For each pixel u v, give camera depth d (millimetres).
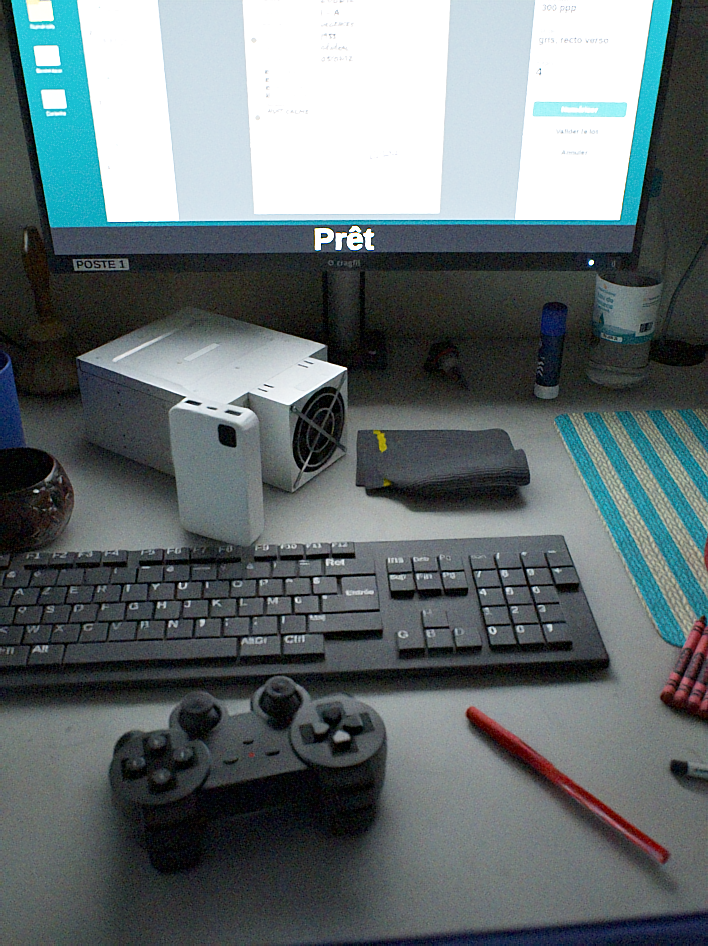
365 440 906
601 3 774
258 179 854
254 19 778
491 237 887
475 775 583
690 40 966
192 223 877
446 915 504
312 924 499
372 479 846
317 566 720
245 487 742
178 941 491
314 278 1093
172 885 519
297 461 865
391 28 784
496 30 785
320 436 857
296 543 741
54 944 489
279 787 529
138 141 833
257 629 667
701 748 599
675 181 1040
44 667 643
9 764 588
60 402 985
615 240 890
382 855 535
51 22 777
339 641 665
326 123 827
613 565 757
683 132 1014
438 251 895
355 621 674
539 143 839
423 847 539
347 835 544
